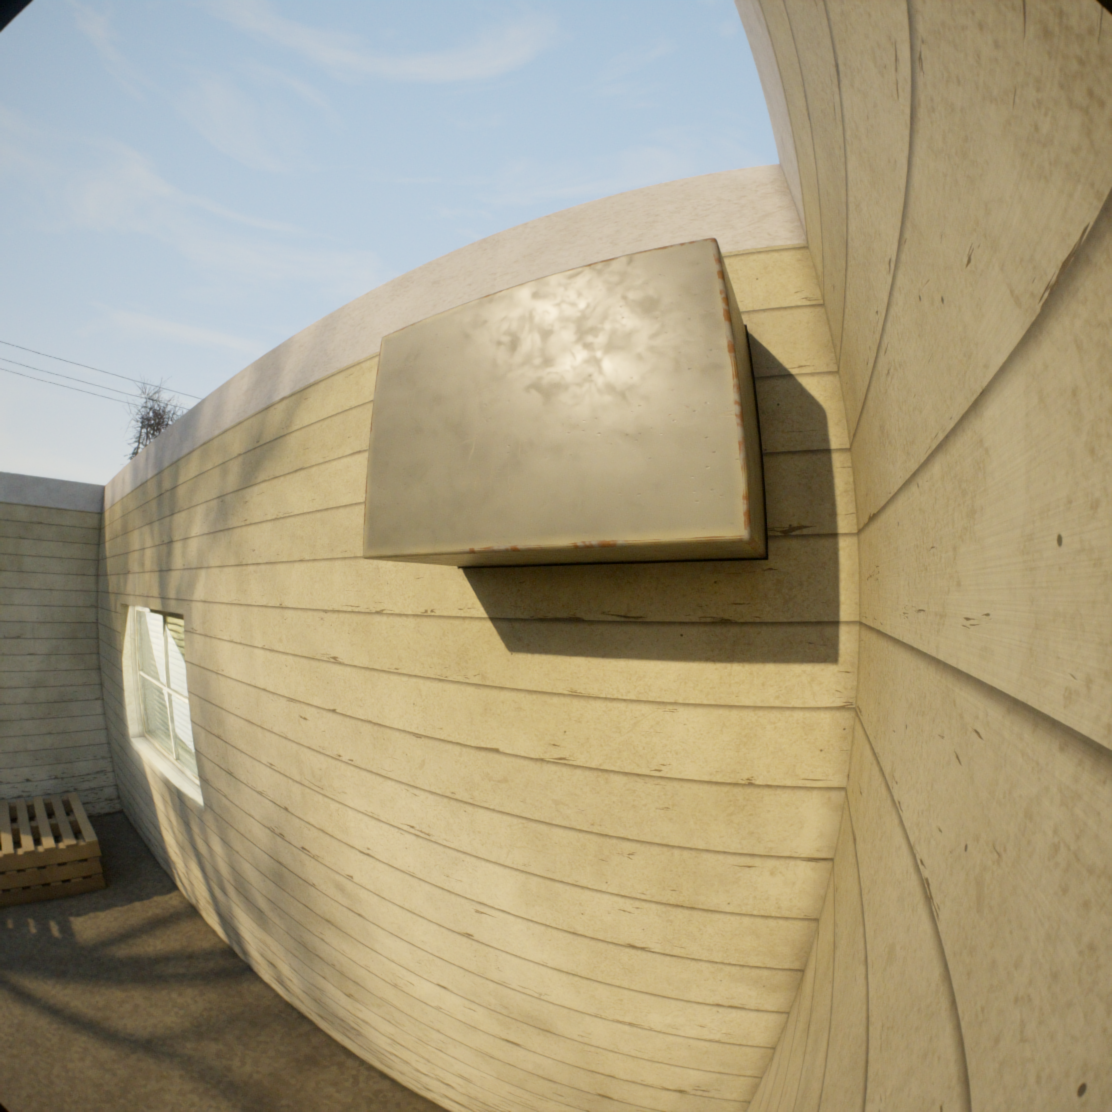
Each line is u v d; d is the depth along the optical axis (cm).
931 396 24.5
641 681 84.3
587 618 89.5
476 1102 97.8
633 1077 76.1
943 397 22.2
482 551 67.8
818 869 67.1
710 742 78.1
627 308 59.5
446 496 71.1
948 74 7.0
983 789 15.7
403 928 109.7
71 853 163.1
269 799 140.2
